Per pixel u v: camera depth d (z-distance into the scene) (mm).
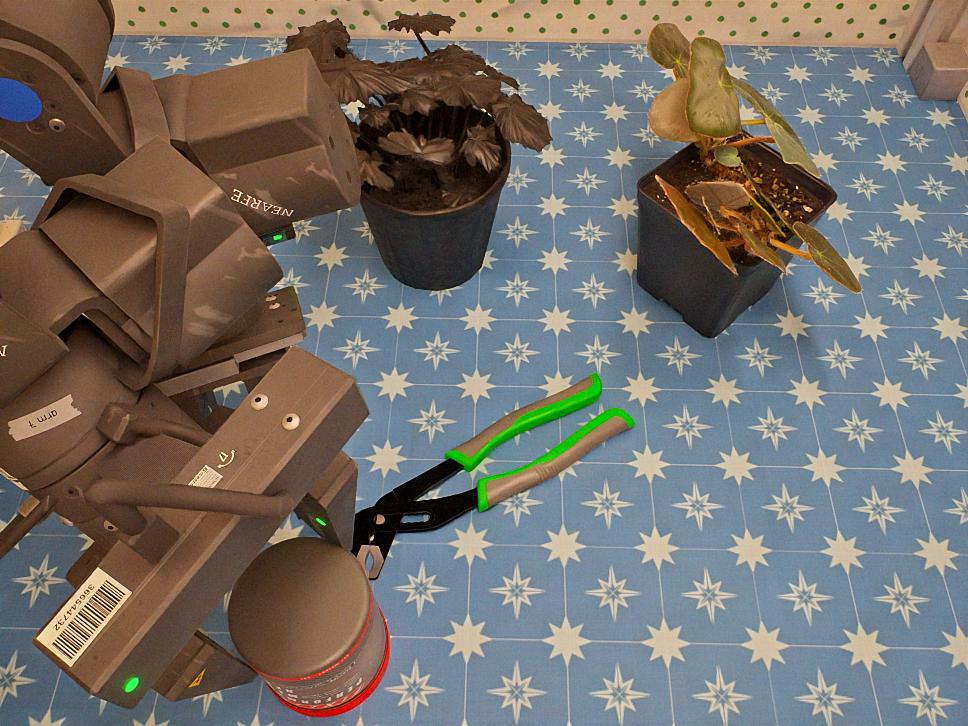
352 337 628
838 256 535
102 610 250
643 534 542
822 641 505
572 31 818
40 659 497
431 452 575
